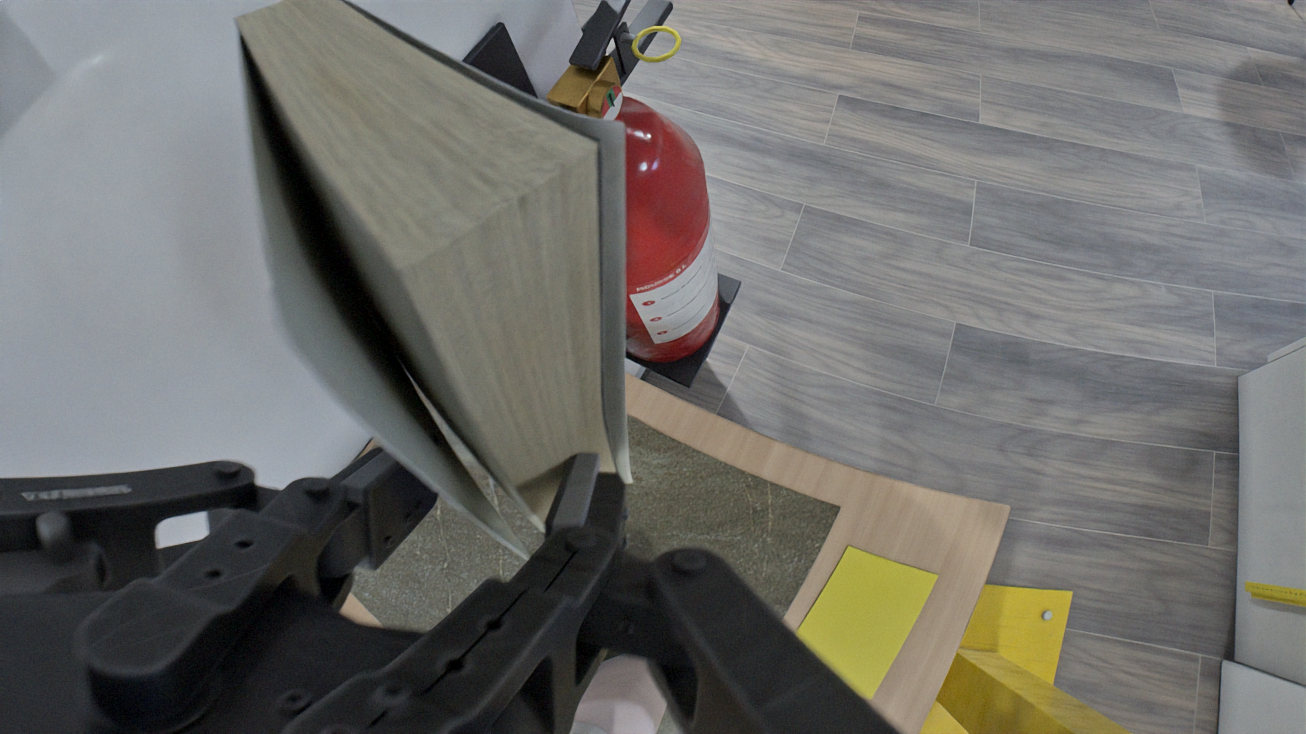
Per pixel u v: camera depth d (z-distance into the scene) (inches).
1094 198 34.00
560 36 19.53
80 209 6.87
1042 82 46.50
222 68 9.41
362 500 2.70
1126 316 24.33
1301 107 23.39
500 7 16.51
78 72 6.88
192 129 8.93
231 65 9.58
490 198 2.32
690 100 62.21
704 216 16.09
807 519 8.89
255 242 10.28
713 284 19.95
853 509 8.69
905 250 39.34
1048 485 17.98
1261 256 18.37
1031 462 20.20
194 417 8.54
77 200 6.83
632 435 12.34
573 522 2.56
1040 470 19.29
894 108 51.92
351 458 12.93
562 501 2.86
